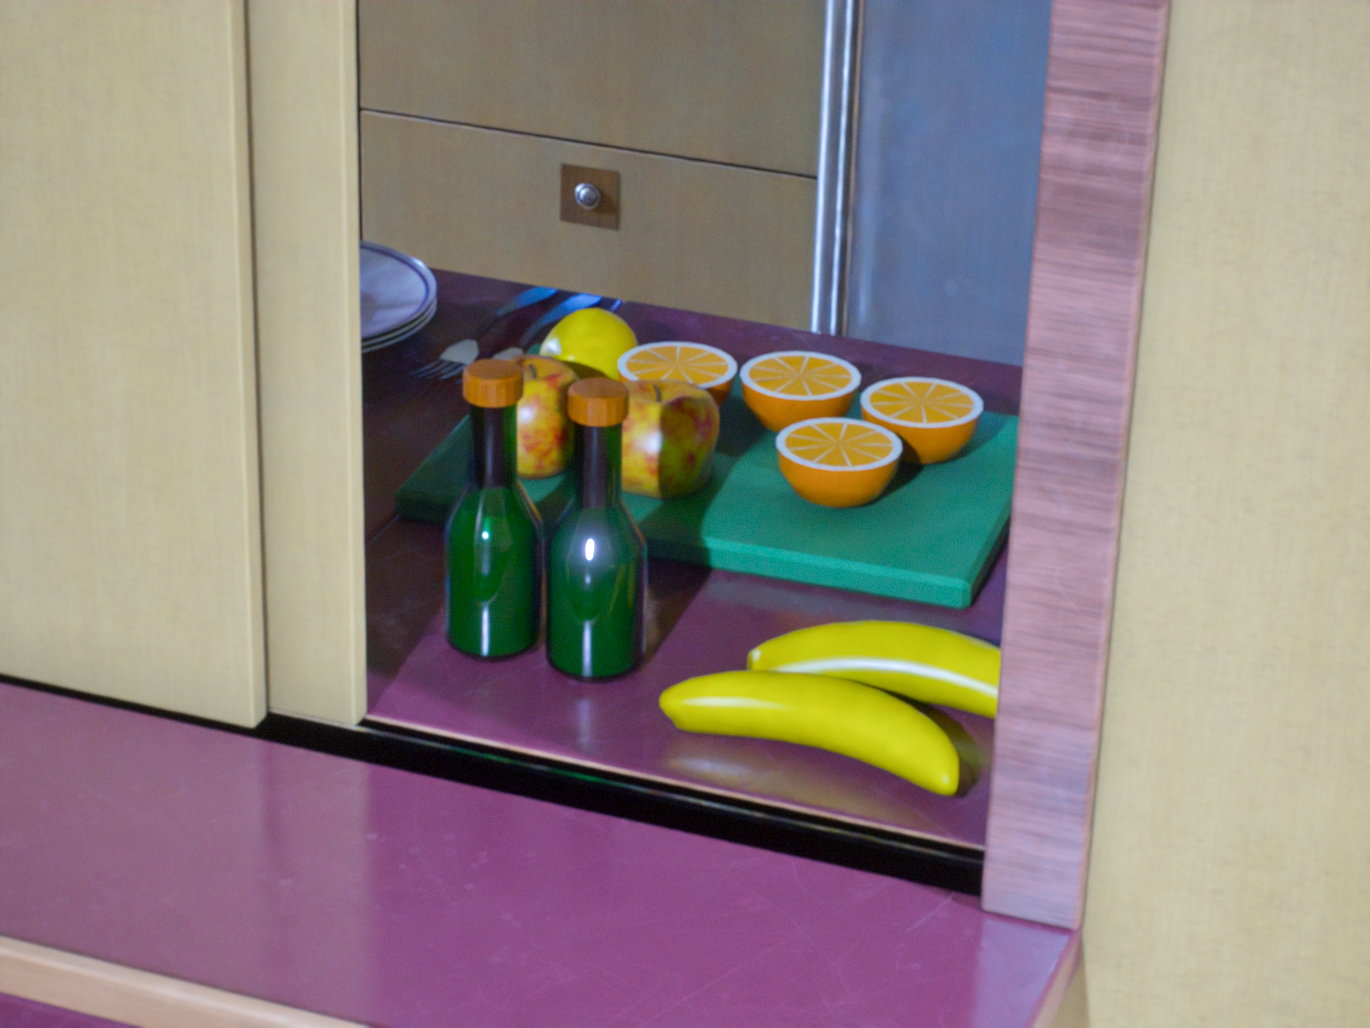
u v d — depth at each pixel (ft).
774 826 5.531
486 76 11.749
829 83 11.024
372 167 12.067
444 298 7.627
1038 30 10.687
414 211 12.079
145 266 5.452
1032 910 5.270
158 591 5.717
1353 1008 5.179
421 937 5.195
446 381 7.190
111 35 5.295
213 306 5.436
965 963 5.171
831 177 11.158
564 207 11.849
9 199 5.495
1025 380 4.899
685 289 11.811
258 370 5.548
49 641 5.849
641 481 6.457
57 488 5.704
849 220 11.007
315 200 5.373
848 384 6.758
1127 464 4.938
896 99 10.960
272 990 5.050
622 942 5.198
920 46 10.854
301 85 5.295
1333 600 4.908
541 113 11.731
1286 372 4.789
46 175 5.449
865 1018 5.026
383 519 6.558
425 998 5.042
